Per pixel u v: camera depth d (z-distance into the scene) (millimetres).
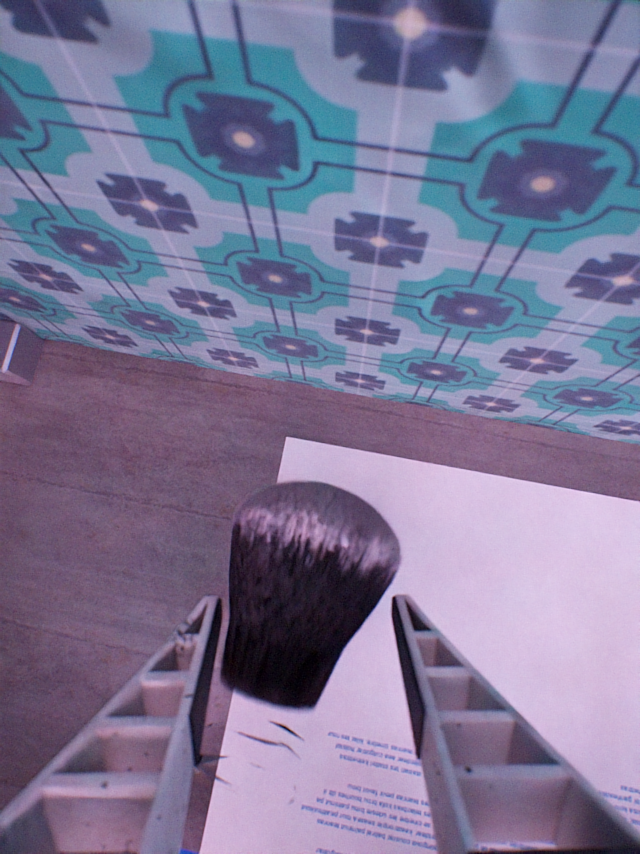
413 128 110
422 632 150
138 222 166
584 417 266
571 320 174
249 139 122
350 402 301
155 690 135
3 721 275
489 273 156
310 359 260
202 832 263
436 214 135
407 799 263
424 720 126
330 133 115
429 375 250
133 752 123
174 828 111
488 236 140
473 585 281
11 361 286
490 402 271
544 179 116
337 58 97
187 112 117
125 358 310
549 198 122
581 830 109
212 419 302
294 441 298
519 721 122
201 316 233
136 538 291
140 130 126
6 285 241
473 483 290
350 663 275
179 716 123
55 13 100
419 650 150
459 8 85
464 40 89
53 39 105
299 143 120
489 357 216
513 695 270
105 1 95
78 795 108
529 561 282
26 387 309
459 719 122
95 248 189
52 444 302
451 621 277
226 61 103
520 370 223
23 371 298
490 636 276
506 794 111
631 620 275
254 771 267
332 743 268
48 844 111
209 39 99
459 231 140
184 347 279
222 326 239
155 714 138
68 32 103
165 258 186
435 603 279
